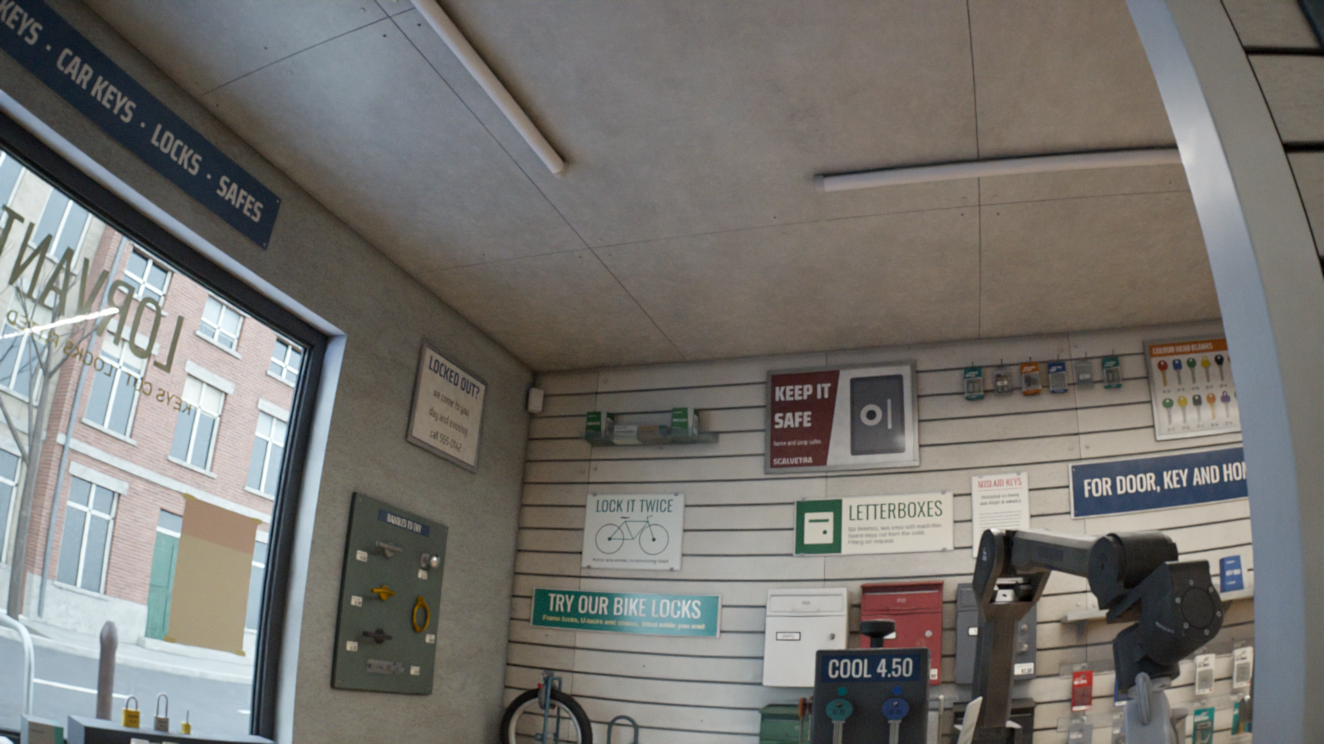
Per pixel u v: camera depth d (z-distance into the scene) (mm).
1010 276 2566
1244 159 473
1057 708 2414
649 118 1976
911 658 785
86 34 1514
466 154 2155
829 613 2732
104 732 1387
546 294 2949
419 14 1646
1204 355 2666
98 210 1682
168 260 1920
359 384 2556
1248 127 480
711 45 1715
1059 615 2547
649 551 3196
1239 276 483
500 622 3217
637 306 2995
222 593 1998
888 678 785
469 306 3088
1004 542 855
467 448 3121
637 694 2981
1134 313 2726
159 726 1591
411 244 2648
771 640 2764
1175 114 586
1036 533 793
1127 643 553
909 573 2816
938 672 2512
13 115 1374
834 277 2681
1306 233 436
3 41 1264
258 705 2027
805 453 3131
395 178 2276
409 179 2279
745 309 2958
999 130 1876
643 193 2296
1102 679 2391
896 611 2651
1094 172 1974
